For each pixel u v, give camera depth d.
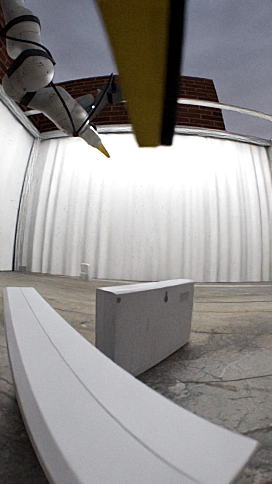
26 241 1.231
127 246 1.170
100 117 1.408
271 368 0.154
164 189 1.186
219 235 1.142
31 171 1.224
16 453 0.052
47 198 1.250
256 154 1.169
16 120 1.006
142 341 0.180
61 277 1.050
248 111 0.895
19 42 0.173
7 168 1.016
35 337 0.053
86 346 0.053
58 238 1.204
